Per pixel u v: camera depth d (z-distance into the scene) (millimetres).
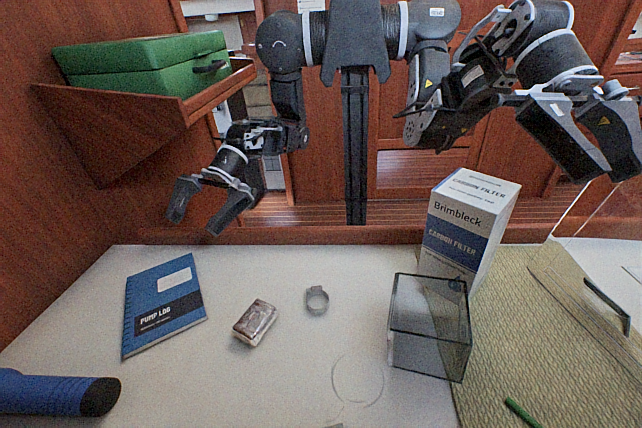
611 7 1409
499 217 291
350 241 489
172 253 509
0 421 308
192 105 444
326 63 562
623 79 1713
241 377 324
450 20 516
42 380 304
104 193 527
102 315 409
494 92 377
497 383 296
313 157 1996
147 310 399
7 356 370
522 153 1865
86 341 377
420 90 524
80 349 369
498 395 287
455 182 334
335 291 415
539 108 262
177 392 316
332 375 319
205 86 570
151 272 461
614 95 274
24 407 290
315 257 475
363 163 713
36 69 422
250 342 344
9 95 389
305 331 366
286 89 625
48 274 431
